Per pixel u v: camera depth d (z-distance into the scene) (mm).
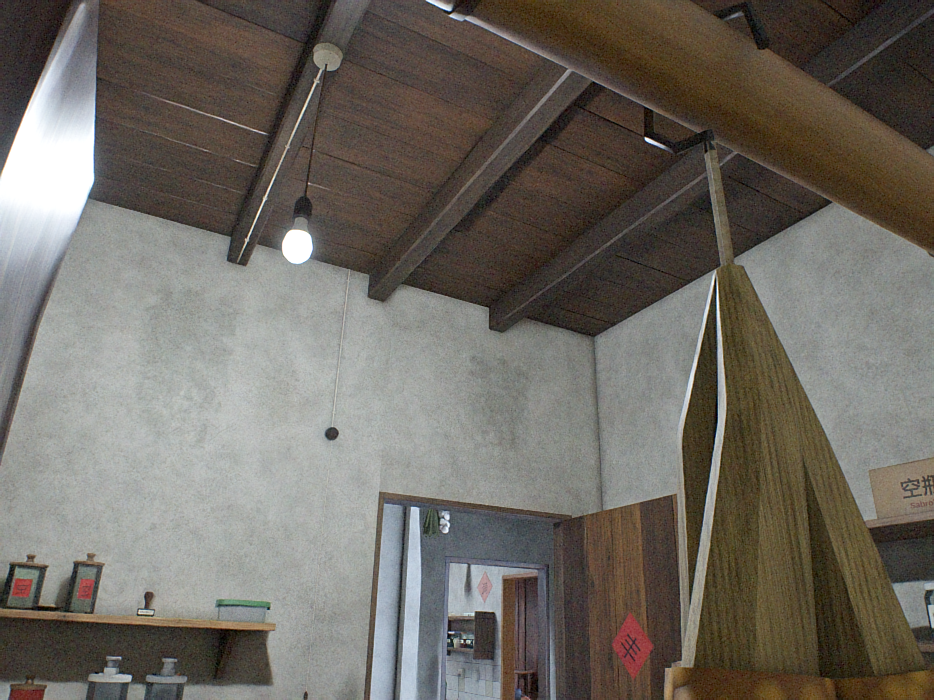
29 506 2037
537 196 2386
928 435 1898
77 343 2263
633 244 2660
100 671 1984
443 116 2022
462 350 3048
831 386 2215
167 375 2378
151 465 2253
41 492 2066
